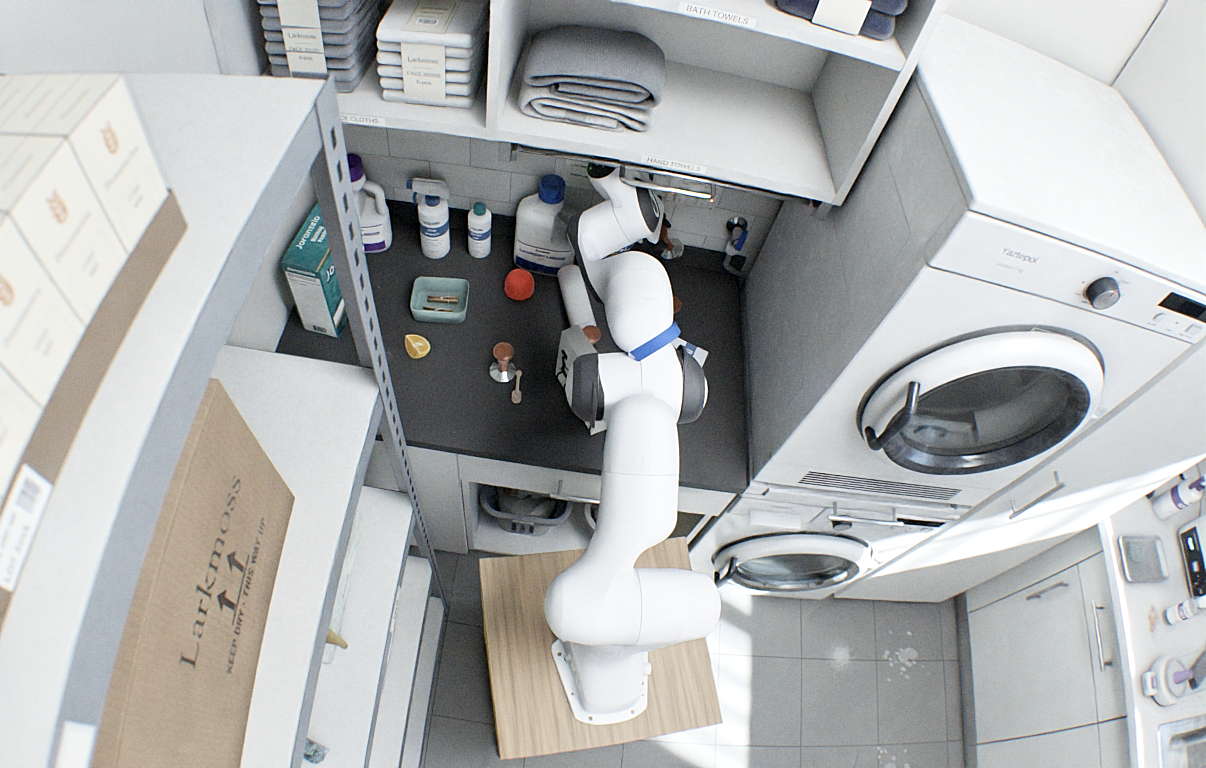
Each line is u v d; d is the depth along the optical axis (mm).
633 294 988
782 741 1925
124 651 388
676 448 918
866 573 1898
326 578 697
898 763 1907
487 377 1453
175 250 374
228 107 451
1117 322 829
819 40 836
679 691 1174
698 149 1077
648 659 1200
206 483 505
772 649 2088
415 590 1536
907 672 2084
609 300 1020
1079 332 862
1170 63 884
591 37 1041
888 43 854
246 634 602
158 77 466
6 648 236
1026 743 1587
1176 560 1429
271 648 646
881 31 825
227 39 906
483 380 1448
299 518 728
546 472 1448
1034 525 1500
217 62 928
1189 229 792
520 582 1248
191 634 479
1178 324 800
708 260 1682
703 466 1409
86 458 296
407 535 1174
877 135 954
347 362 1424
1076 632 1520
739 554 1700
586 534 2126
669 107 1131
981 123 794
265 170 419
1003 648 1827
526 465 1427
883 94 908
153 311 349
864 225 1005
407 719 1386
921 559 1752
